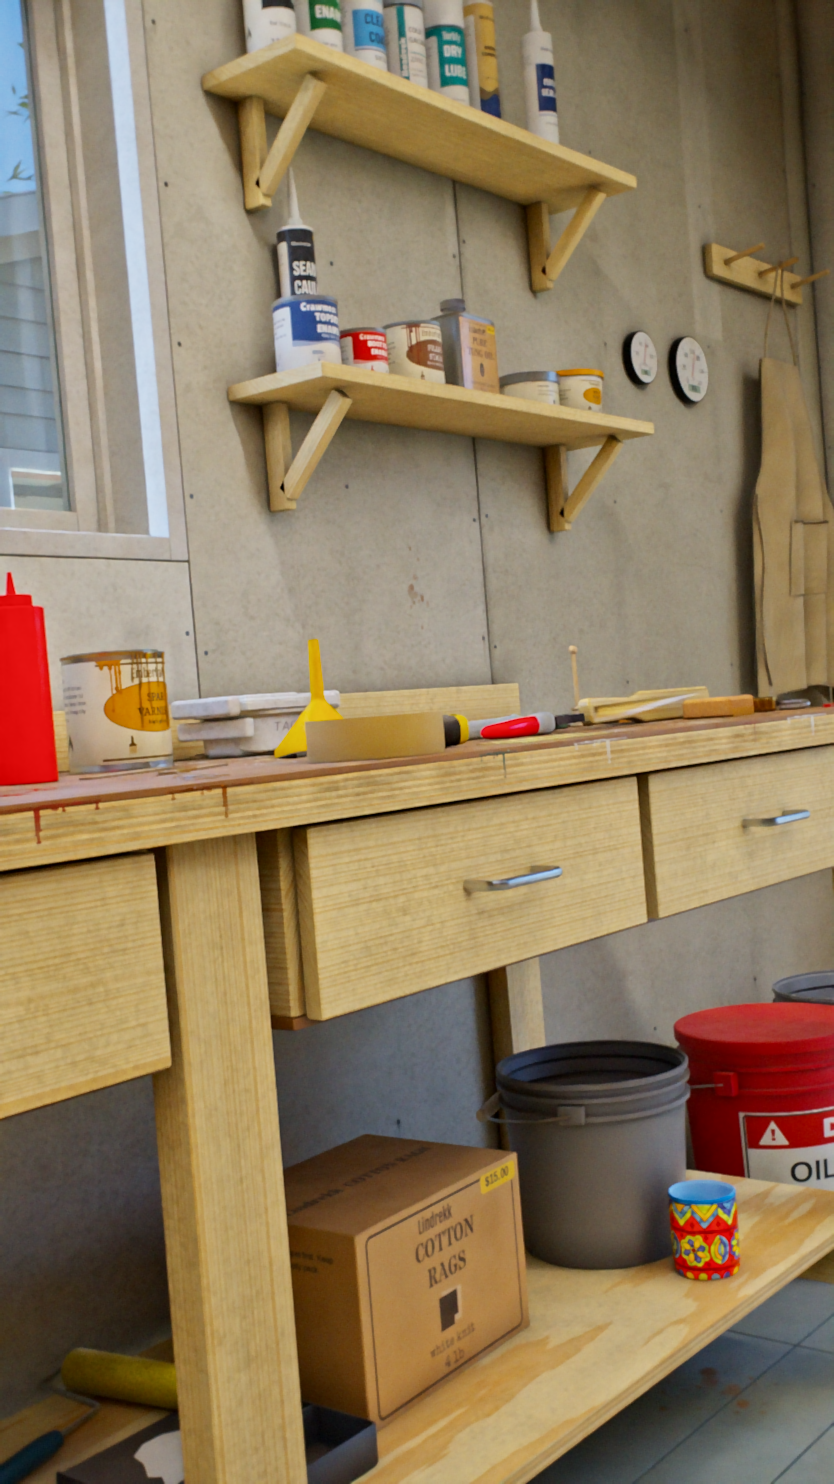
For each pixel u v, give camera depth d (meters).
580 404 2.451
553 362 2.632
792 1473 1.851
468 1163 1.741
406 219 2.337
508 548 2.505
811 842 1.864
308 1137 2.084
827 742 1.884
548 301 2.628
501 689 2.436
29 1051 0.975
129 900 1.043
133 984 1.042
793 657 3.099
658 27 2.962
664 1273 1.903
